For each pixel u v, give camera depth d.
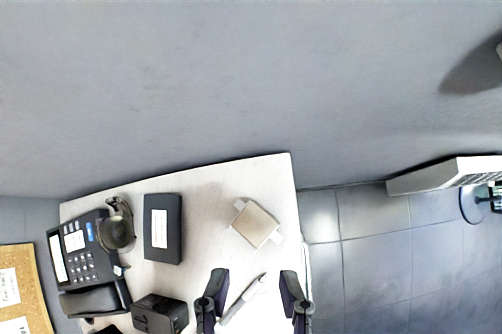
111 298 0.258
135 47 0.073
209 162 0.329
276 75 0.125
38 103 0.074
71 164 0.195
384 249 0.923
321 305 0.962
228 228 0.253
